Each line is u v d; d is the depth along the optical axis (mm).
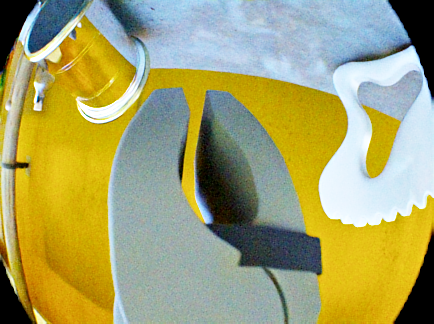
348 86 184
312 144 572
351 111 178
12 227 648
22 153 845
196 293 51
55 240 760
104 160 695
